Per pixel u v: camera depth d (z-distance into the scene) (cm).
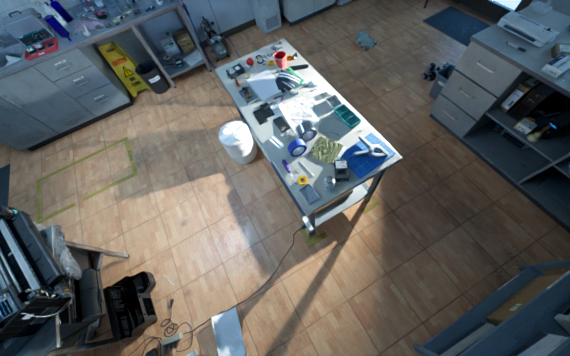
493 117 191.8
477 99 191.9
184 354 177.9
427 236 197.1
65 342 160.8
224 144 218.2
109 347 185.6
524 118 181.3
